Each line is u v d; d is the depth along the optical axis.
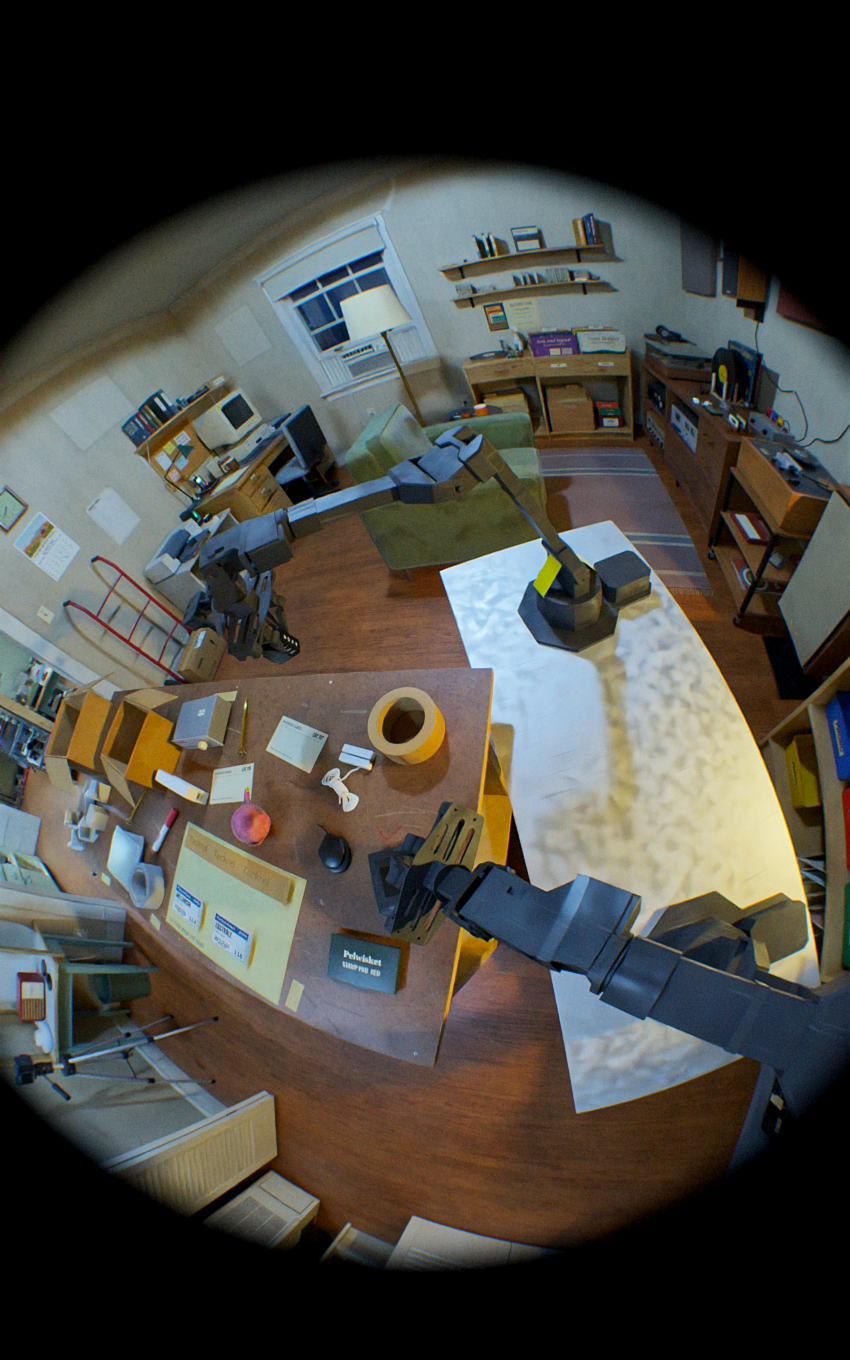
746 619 1.253
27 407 0.775
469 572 0.829
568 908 0.203
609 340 1.338
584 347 1.453
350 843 0.551
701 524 1.539
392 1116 0.858
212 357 1.859
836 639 0.655
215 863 0.614
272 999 0.463
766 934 0.302
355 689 0.673
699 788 0.482
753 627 1.226
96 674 1.702
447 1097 0.863
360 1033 0.406
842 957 0.378
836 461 0.590
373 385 2.297
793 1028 0.073
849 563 0.513
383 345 1.874
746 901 0.372
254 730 0.720
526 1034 0.925
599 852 0.505
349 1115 0.888
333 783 0.586
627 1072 0.317
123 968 1.240
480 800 0.526
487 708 0.573
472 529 1.513
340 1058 1.042
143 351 1.315
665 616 0.623
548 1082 0.798
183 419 1.916
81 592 1.537
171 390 1.709
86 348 0.905
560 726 0.612
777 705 1.064
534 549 0.800
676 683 0.565
